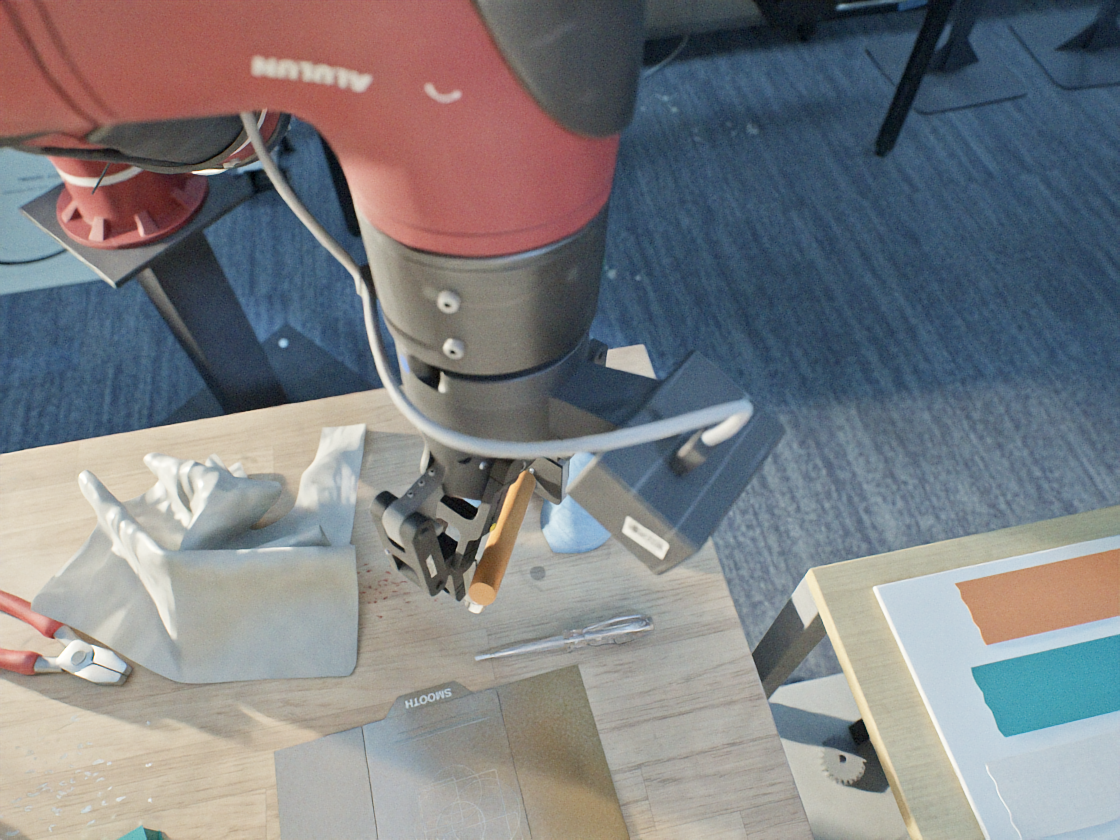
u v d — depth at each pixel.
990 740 0.531
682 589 0.648
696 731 0.588
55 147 0.275
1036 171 2.185
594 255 0.253
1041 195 2.132
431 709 0.597
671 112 2.342
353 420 0.741
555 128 0.201
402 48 0.176
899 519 1.614
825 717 0.937
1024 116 2.316
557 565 0.661
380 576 0.657
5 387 1.817
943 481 1.661
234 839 0.552
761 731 0.587
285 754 0.581
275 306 1.943
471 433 0.297
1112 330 1.877
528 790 0.566
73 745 0.587
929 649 0.564
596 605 0.641
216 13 0.163
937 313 1.911
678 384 0.280
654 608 0.640
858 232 2.063
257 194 2.164
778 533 1.600
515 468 0.339
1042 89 2.385
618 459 0.259
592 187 0.227
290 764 0.577
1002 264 1.996
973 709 0.542
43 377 1.831
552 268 0.238
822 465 1.685
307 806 0.562
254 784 0.571
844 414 1.755
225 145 0.406
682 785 0.568
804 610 0.629
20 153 2.263
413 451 0.722
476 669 0.614
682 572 0.656
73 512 0.692
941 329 1.883
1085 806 0.508
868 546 1.582
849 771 0.895
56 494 0.702
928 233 2.058
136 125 0.284
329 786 0.569
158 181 1.095
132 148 0.303
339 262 2.022
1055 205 2.111
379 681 0.610
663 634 0.628
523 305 0.245
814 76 2.431
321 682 0.610
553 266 0.238
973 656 0.561
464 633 0.630
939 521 1.611
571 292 0.253
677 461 0.258
